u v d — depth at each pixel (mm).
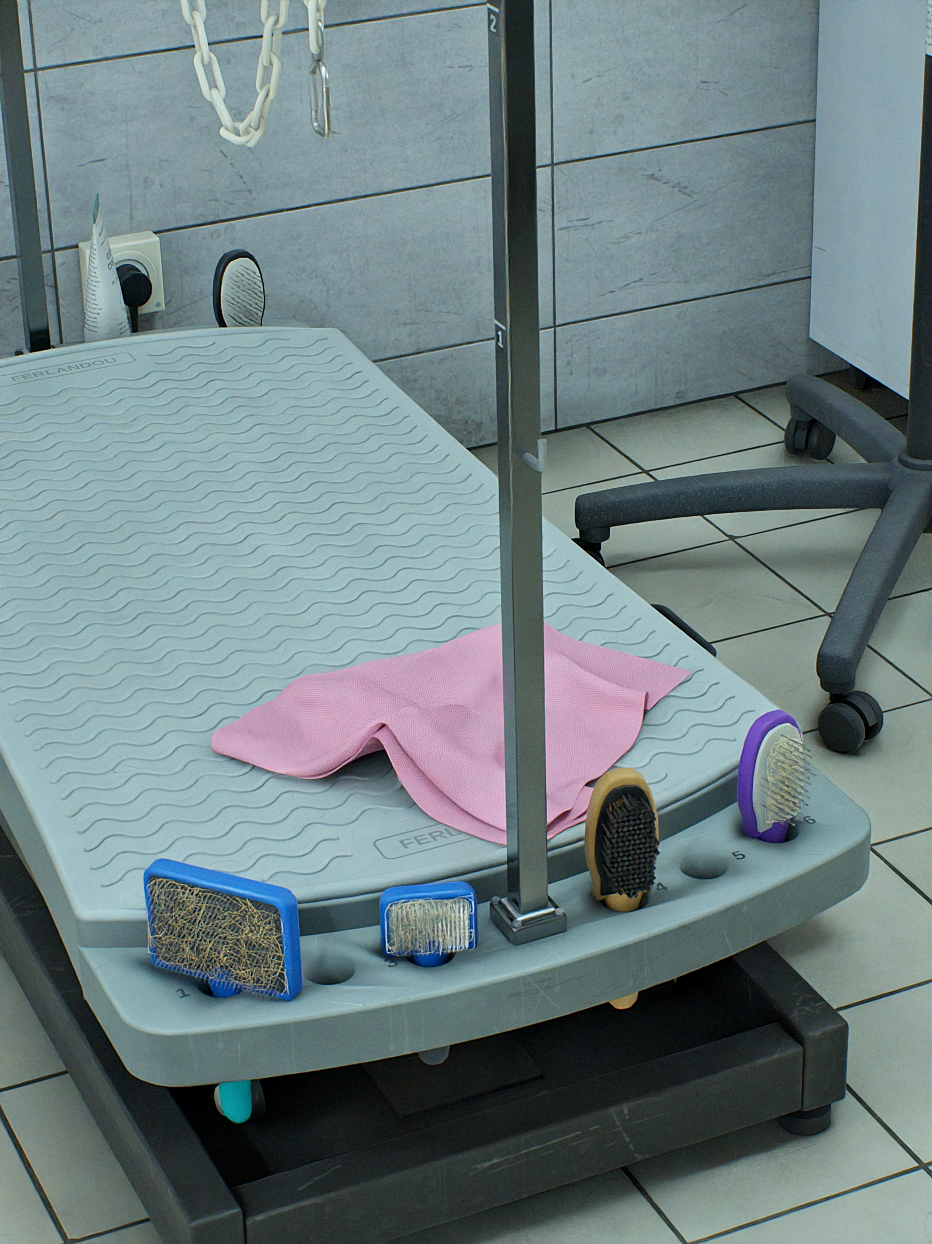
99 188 2992
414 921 1897
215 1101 2075
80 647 2262
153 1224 2023
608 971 1921
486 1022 1895
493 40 1649
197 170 3032
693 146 3285
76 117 2948
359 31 3044
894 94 3165
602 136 3227
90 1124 2188
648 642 2248
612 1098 2047
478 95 3138
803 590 2980
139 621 2303
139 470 2571
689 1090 2063
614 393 3382
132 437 2643
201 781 2070
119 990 1881
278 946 1847
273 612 2309
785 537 3096
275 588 2347
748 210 3355
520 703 1844
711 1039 2187
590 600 2316
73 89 2934
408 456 2587
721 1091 2078
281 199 3088
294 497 2513
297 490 2522
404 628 2280
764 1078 2091
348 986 1879
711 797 2054
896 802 2589
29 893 2295
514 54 1645
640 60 3207
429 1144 2004
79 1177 2130
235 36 2986
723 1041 2106
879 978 2338
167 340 2863
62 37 2905
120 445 2627
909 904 2436
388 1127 2099
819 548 3070
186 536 2442
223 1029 1842
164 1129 2011
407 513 2475
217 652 2251
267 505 2499
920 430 2879
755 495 2921
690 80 3246
